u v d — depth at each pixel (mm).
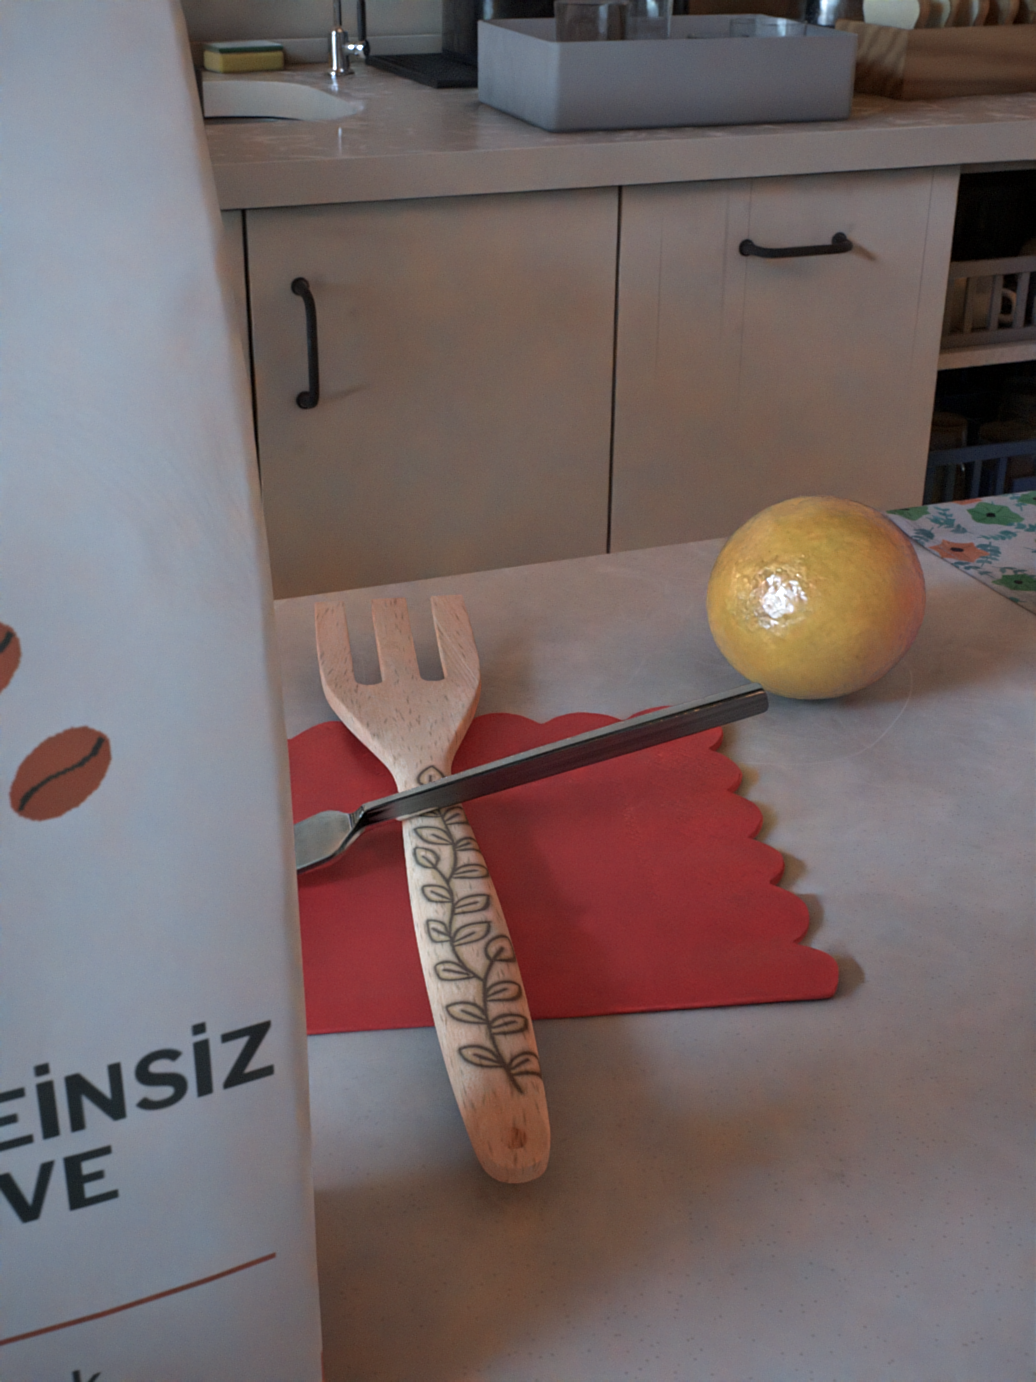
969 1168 401
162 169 240
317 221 1668
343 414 1756
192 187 241
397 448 1792
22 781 245
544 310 1791
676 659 646
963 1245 379
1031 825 540
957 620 681
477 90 2063
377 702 582
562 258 1775
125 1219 278
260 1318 300
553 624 674
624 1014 452
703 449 1927
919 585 591
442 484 1827
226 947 268
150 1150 275
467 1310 361
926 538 756
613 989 457
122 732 249
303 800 545
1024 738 592
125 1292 284
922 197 1900
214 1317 295
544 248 1763
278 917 270
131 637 246
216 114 2130
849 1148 406
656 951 473
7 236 232
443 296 1744
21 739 243
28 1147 266
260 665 255
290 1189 292
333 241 1681
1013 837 534
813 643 578
